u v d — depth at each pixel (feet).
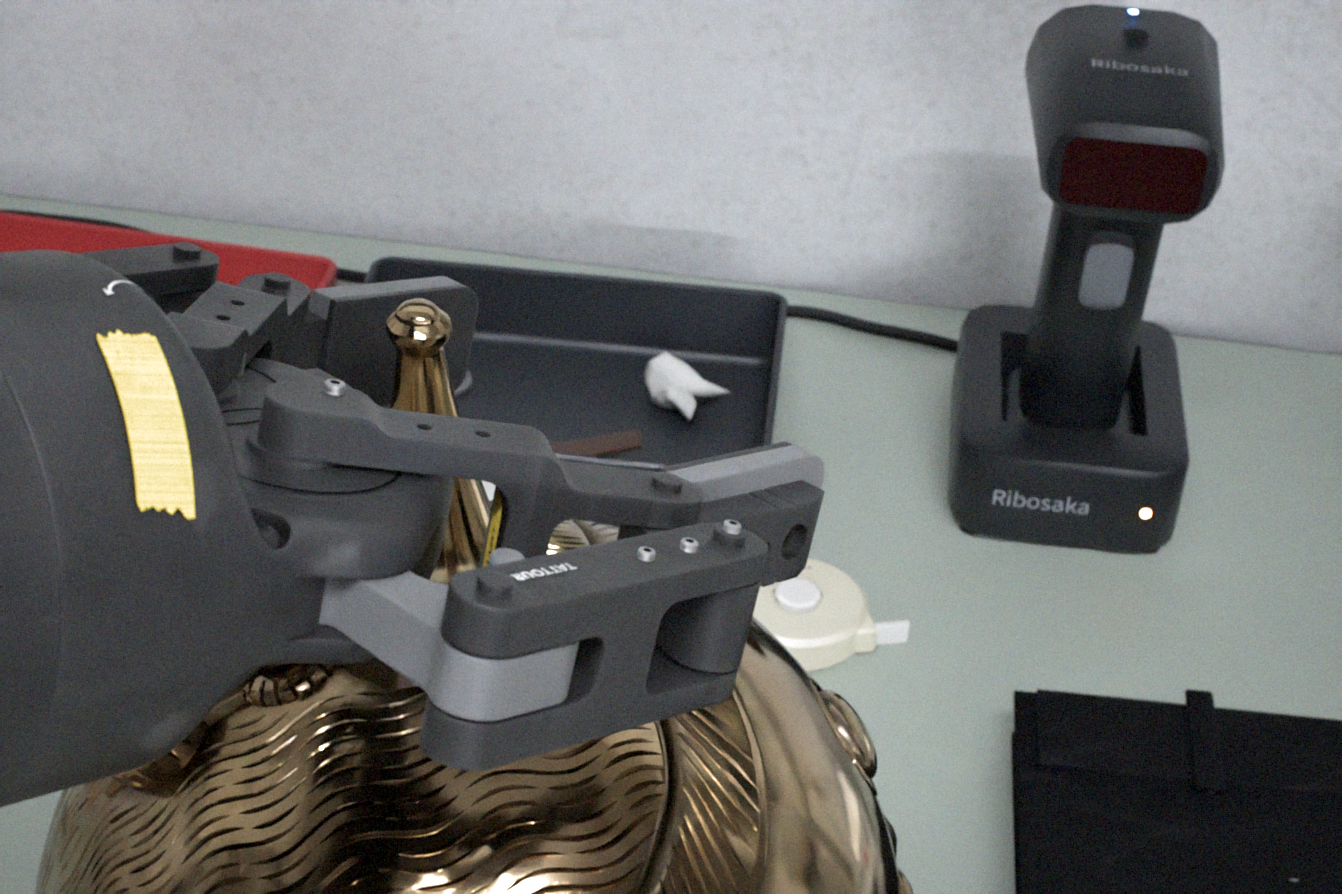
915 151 3.232
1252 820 2.330
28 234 3.239
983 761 2.525
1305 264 3.227
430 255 3.383
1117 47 2.600
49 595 0.914
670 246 3.389
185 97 3.385
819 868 1.457
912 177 3.256
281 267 3.182
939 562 2.818
